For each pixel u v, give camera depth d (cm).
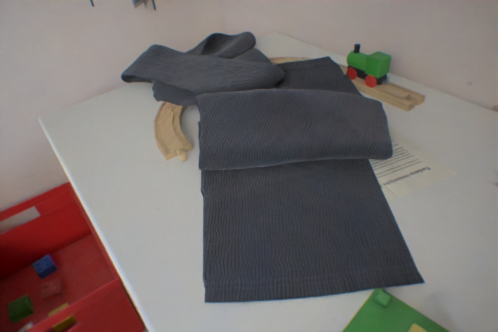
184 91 62.1
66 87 87.5
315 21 75.4
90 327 72.5
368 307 31.5
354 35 68.8
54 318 66.1
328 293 32.9
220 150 46.1
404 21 59.3
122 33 89.1
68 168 52.0
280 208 41.6
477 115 52.4
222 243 38.5
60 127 61.1
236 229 39.8
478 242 36.0
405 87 60.4
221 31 104.7
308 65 66.7
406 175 44.1
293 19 80.5
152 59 69.8
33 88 83.5
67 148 56.0
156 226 41.8
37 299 91.4
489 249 35.3
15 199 93.0
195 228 41.0
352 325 30.5
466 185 42.0
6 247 93.5
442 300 31.8
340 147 44.7
